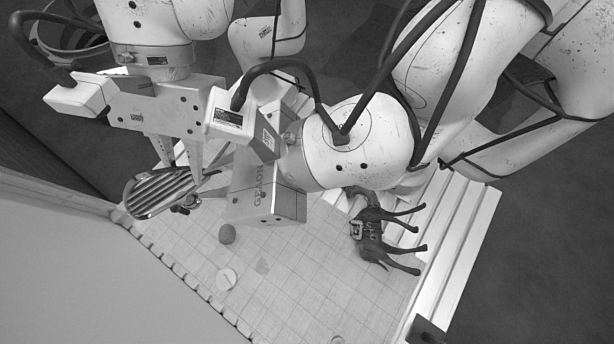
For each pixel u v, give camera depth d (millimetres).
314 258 588
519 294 1140
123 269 459
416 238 591
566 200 1294
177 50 253
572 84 246
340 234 606
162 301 447
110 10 218
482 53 173
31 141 1545
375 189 257
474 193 625
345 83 1714
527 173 1367
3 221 362
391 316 529
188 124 278
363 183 229
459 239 583
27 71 1992
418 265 566
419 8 1963
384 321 527
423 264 566
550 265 1179
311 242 603
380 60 220
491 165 354
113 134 1676
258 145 210
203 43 1847
